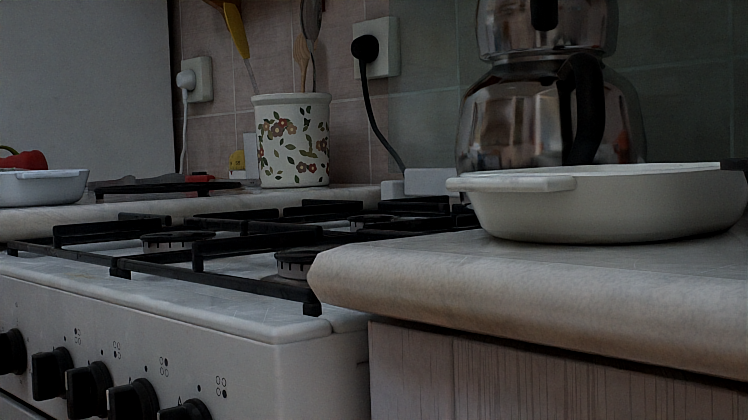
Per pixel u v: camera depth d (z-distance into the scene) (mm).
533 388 411
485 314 390
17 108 1678
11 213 991
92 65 1763
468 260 411
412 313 431
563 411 398
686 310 316
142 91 1827
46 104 1710
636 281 339
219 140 1783
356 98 1440
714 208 454
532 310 368
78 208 1038
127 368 632
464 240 483
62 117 1729
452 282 406
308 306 528
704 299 312
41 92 1704
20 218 993
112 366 653
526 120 781
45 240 972
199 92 1782
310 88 1535
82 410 652
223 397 529
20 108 1681
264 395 494
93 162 1768
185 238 889
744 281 312
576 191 422
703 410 345
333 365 506
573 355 400
